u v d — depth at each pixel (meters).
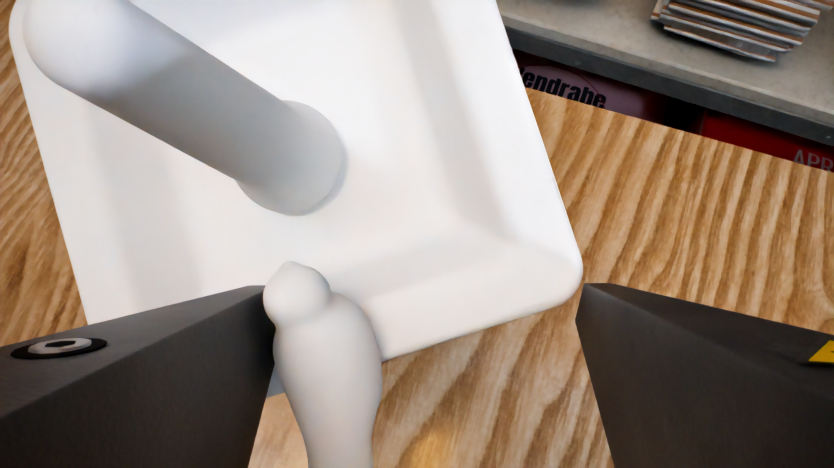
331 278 0.125
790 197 0.308
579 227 0.299
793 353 0.054
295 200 0.119
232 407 0.083
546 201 0.109
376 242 0.128
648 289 0.286
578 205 0.305
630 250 0.295
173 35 0.069
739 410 0.053
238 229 0.132
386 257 0.125
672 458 0.068
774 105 0.390
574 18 0.407
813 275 0.290
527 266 0.109
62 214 0.119
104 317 0.117
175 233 0.128
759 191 0.309
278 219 0.131
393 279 0.117
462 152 0.117
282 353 0.095
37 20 0.056
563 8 0.410
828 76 0.389
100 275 0.117
